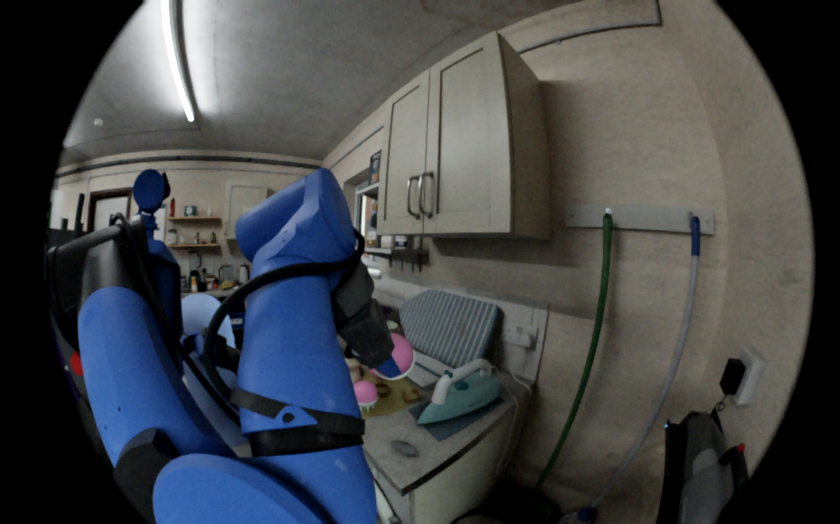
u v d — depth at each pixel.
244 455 0.812
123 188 0.803
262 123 1.495
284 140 1.939
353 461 0.075
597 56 0.449
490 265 0.885
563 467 0.579
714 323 0.273
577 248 0.630
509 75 0.476
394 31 0.775
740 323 0.152
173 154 1.295
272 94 1.132
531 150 0.558
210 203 1.784
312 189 0.173
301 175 2.533
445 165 0.635
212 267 1.863
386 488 0.465
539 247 0.730
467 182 0.579
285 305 0.112
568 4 0.435
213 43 0.436
